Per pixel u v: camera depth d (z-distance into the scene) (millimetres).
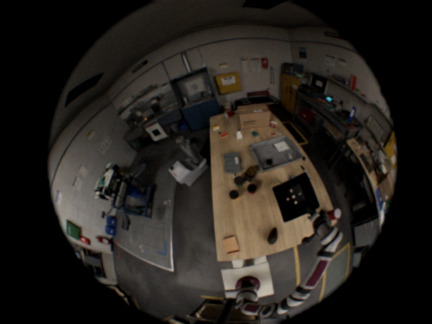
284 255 819
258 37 1311
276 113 2712
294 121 2329
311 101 1392
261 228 541
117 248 1044
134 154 3177
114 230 1342
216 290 638
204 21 802
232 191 689
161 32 718
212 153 1046
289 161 776
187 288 659
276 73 2160
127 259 901
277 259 814
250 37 1341
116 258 820
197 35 1253
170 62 1739
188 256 1068
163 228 1415
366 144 538
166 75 2009
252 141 1022
